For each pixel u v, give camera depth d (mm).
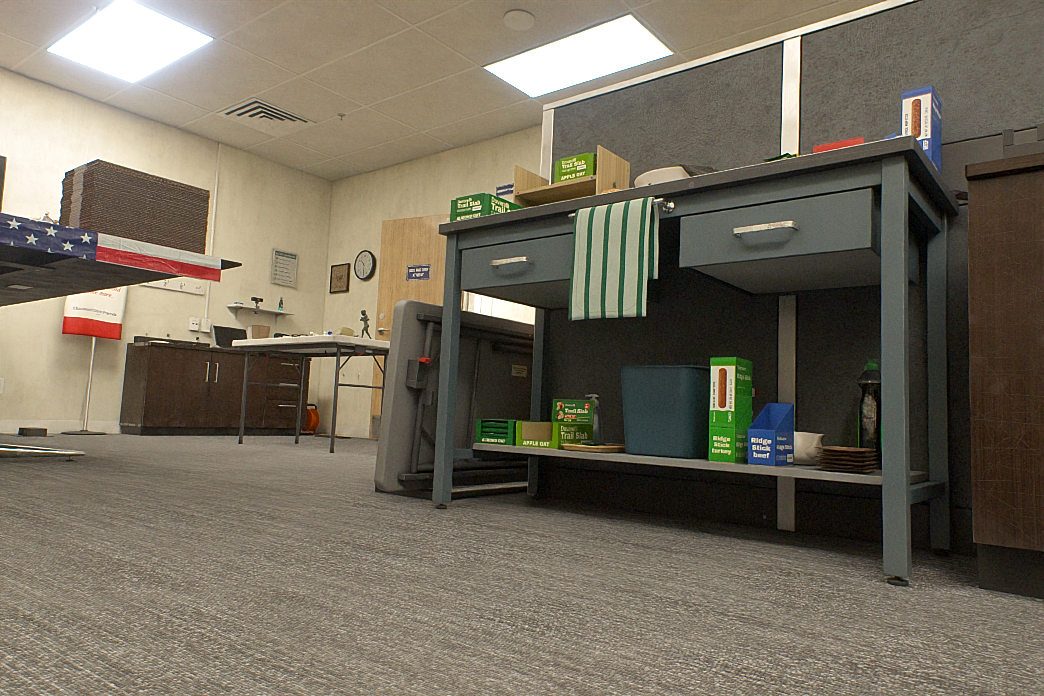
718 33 4522
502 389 2655
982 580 1391
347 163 7181
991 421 1346
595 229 1797
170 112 6149
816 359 2009
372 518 1901
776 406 1783
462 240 2187
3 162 5412
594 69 5018
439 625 979
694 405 1874
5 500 2007
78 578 1171
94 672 776
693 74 2338
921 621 1126
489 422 2212
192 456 3813
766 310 2110
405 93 5548
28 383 5558
